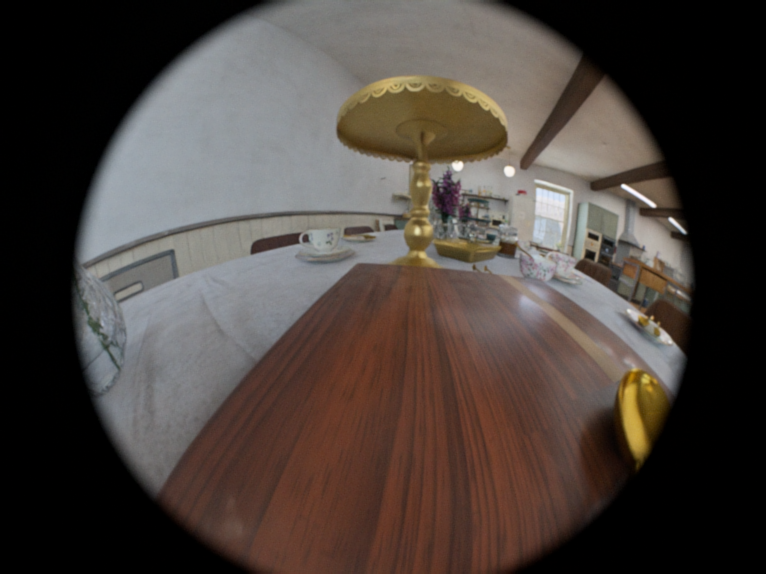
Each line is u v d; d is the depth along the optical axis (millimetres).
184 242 621
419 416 55
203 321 157
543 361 73
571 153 1657
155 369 70
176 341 112
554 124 1076
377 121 235
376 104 180
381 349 91
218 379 93
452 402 60
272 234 1209
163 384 63
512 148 2654
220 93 384
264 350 134
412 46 709
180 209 557
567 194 2827
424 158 280
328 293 154
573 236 3061
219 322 161
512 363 76
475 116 175
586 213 2349
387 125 249
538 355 78
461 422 51
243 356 122
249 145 803
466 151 324
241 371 106
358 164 1936
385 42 672
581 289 320
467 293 163
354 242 751
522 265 324
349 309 129
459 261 485
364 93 146
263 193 1066
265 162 977
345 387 67
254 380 62
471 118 184
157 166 306
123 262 262
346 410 57
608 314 182
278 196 1192
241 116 627
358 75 1245
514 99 1146
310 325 108
